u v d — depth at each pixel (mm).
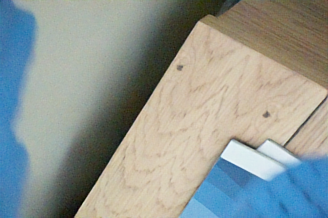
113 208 883
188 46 714
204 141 769
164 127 782
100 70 773
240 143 740
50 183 970
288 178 103
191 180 806
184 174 806
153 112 777
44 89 654
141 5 729
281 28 754
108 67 793
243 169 752
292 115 706
